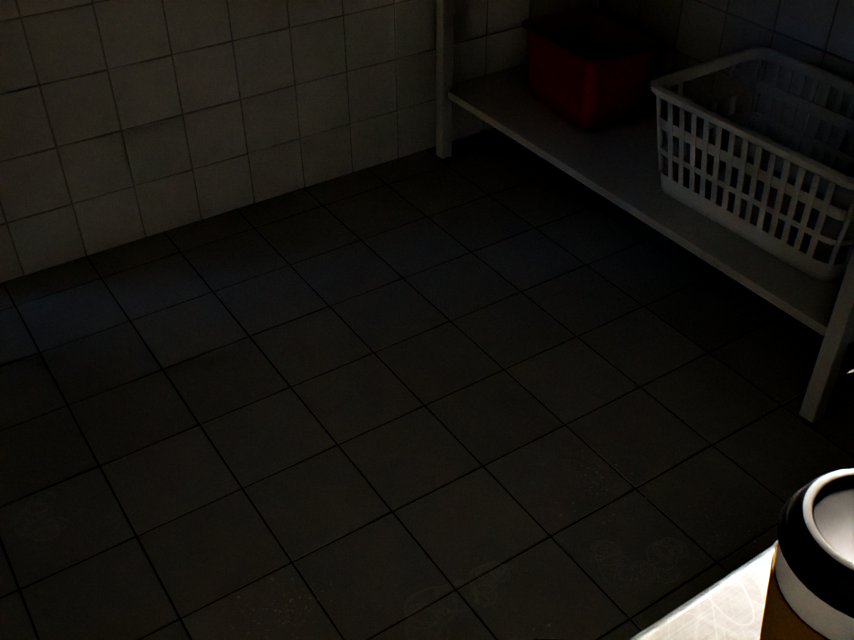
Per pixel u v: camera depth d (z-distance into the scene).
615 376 2.013
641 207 2.132
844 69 2.208
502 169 2.720
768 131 2.455
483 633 1.522
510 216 2.519
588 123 2.408
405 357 2.062
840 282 1.904
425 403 1.947
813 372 1.831
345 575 1.611
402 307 2.204
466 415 1.919
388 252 2.385
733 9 2.414
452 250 2.392
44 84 2.095
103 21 2.093
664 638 0.419
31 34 2.023
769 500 1.742
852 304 1.697
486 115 2.501
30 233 2.256
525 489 1.763
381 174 2.698
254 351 2.079
